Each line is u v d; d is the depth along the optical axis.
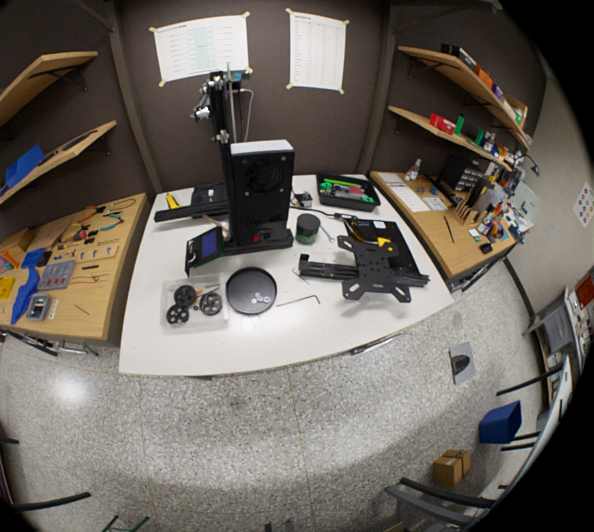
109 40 0.288
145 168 0.729
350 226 0.608
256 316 0.444
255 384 0.949
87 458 0.504
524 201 0.606
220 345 0.403
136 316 0.446
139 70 0.420
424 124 0.452
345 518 0.304
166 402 0.870
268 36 0.399
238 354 0.390
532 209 0.542
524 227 0.597
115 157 0.653
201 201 0.657
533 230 0.656
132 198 0.792
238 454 0.687
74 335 0.402
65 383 0.830
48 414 0.620
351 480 0.498
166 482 0.530
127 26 0.271
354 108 0.620
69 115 0.443
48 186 0.630
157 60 0.411
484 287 1.092
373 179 0.857
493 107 0.303
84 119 0.484
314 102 0.606
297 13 0.322
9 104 0.176
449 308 1.065
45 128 0.427
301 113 0.642
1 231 0.674
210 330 0.426
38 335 0.477
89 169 0.653
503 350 0.645
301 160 0.812
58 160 0.348
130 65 0.394
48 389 0.755
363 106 0.609
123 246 0.605
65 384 0.825
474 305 1.016
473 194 0.533
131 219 0.694
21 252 0.621
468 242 0.540
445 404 0.631
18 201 0.602
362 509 0.323
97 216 0.736
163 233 0.631
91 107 0.460
